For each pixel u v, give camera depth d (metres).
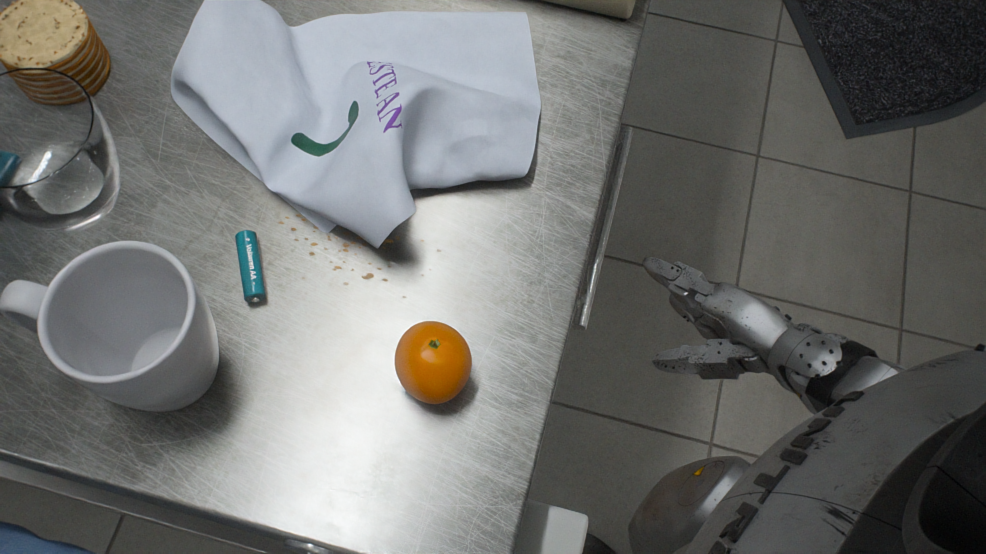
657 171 1.697
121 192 0.619
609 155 0.643
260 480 0.535
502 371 0.569
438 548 0.520
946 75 1.809
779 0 1.892
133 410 0.552
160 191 0.620
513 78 0.656
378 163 0.560
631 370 1.521
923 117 1.761
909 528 0.246
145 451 0.541
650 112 1.757
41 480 1.180
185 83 0.610
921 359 1.543
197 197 0.619
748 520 0.363
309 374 0.565
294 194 0.599
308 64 0.668
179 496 0.530
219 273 0.594
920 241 1.645
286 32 0.648
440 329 0.531
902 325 1.570
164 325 0.565
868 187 1.693
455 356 0.524
